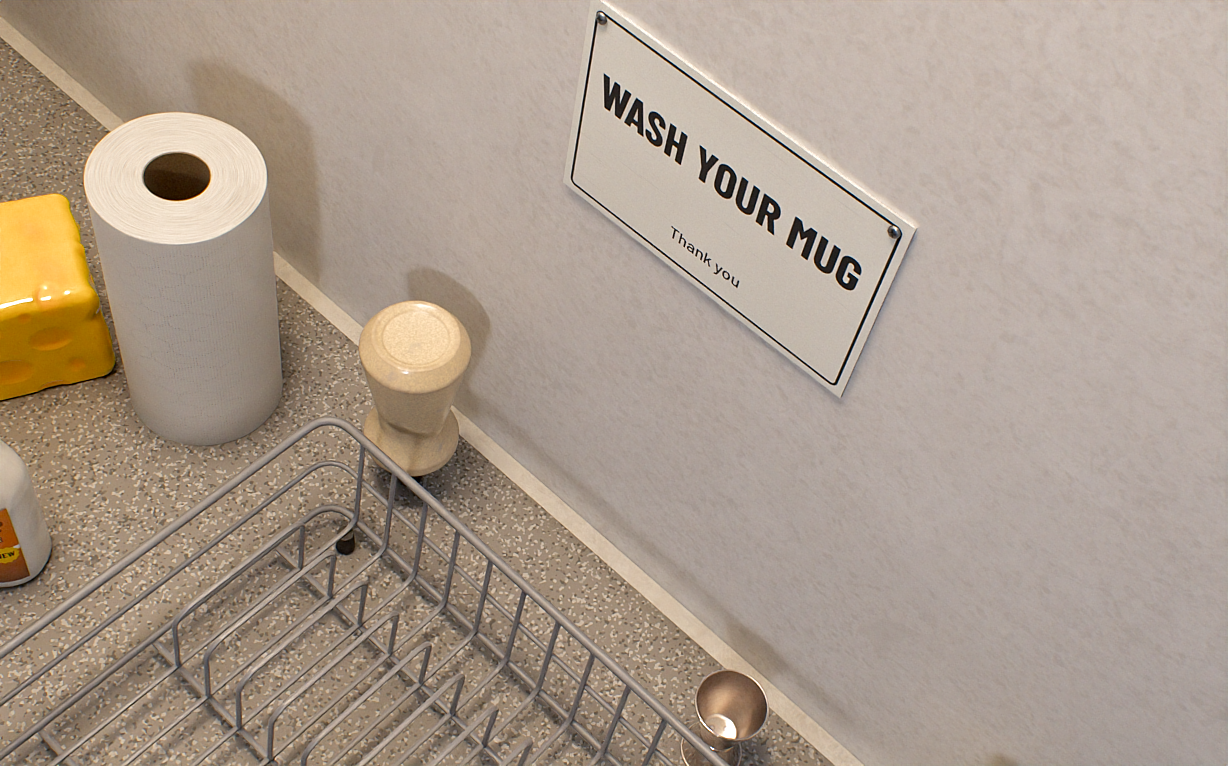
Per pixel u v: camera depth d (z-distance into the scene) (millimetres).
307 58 1039
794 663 1051
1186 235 634
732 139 785
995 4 633
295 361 1199
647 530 1087
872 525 896
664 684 1083
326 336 1216
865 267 771
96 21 1232
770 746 1067
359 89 1015
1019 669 879
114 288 1023
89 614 1058
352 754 1025
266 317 1076
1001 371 750
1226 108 590
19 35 1348
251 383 1111
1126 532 756
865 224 753
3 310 1074
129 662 1042
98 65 1278
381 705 1047
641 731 1061
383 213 1089
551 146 902
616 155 859
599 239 922
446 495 1147
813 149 752
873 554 912
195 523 1107
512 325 1054
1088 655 830
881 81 697
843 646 995
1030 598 835
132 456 1132
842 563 941
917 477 842
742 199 806
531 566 1123
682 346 926
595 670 1082
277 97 1099
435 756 1032
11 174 1267
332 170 1105
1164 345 673
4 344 1096
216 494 981
